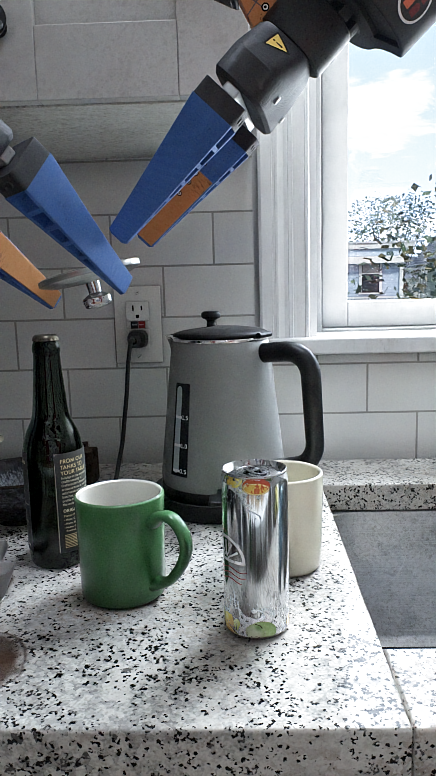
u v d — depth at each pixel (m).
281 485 0.520
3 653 0.526
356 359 1.026
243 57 0.387
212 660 0.510
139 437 1.056
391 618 0.952
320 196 1.073
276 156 0.973
